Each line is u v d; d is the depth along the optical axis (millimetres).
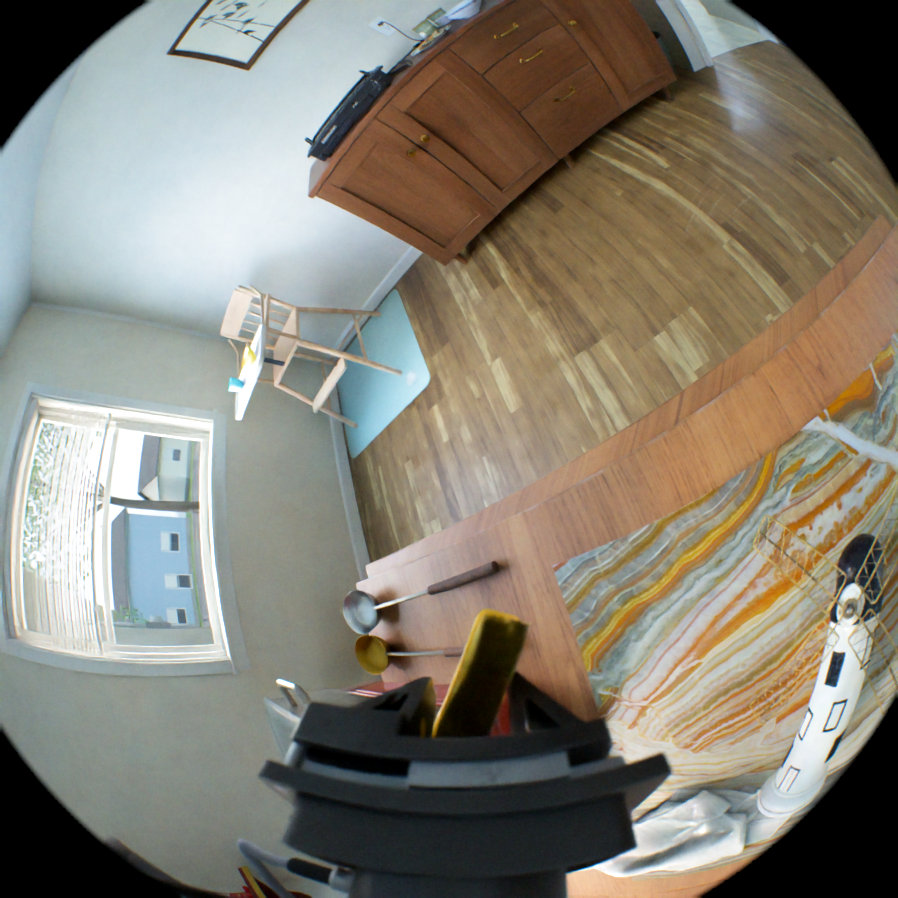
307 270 1641
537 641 279
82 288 937
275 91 692
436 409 1517
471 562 352
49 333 813
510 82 649
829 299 116
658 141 748
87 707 368
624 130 853
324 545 1643
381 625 455
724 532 177
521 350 1217
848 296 86
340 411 2202
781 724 75
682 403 239
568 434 1047
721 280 672
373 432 1864
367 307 2026
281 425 1832
